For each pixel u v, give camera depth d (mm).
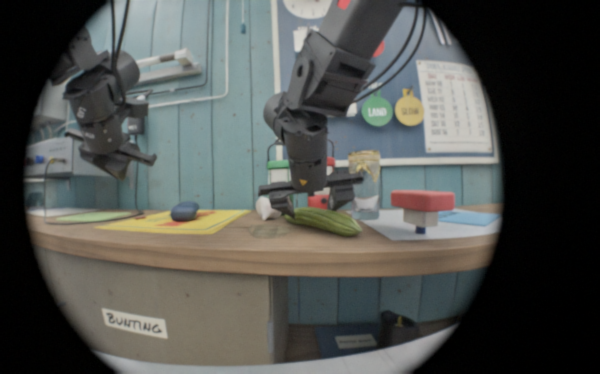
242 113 704
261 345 286
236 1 708
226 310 294
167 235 355
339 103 241
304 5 647
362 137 623
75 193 834
